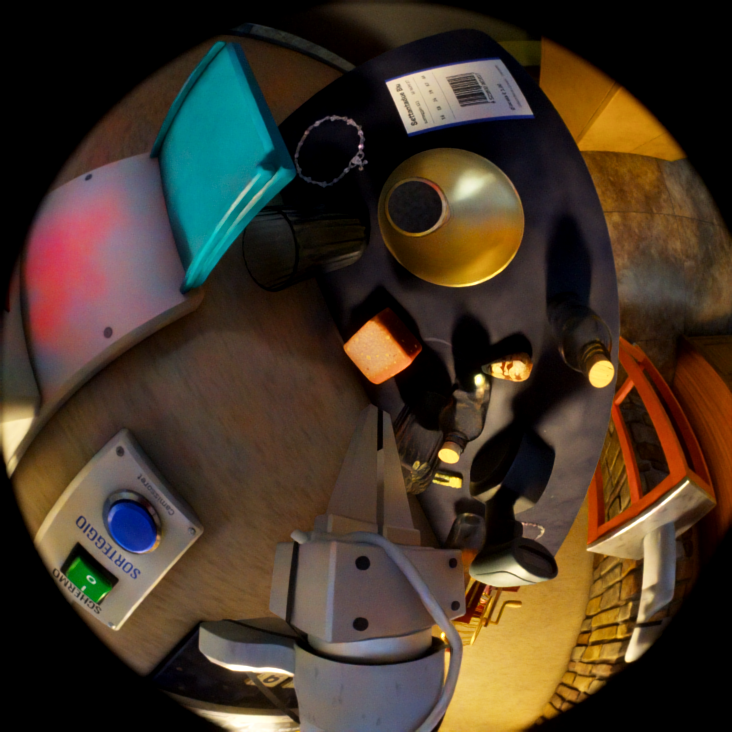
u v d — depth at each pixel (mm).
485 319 200
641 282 550
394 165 154
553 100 231
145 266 96
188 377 150
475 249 154
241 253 187
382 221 184
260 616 146
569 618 404
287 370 230
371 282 234
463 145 120
